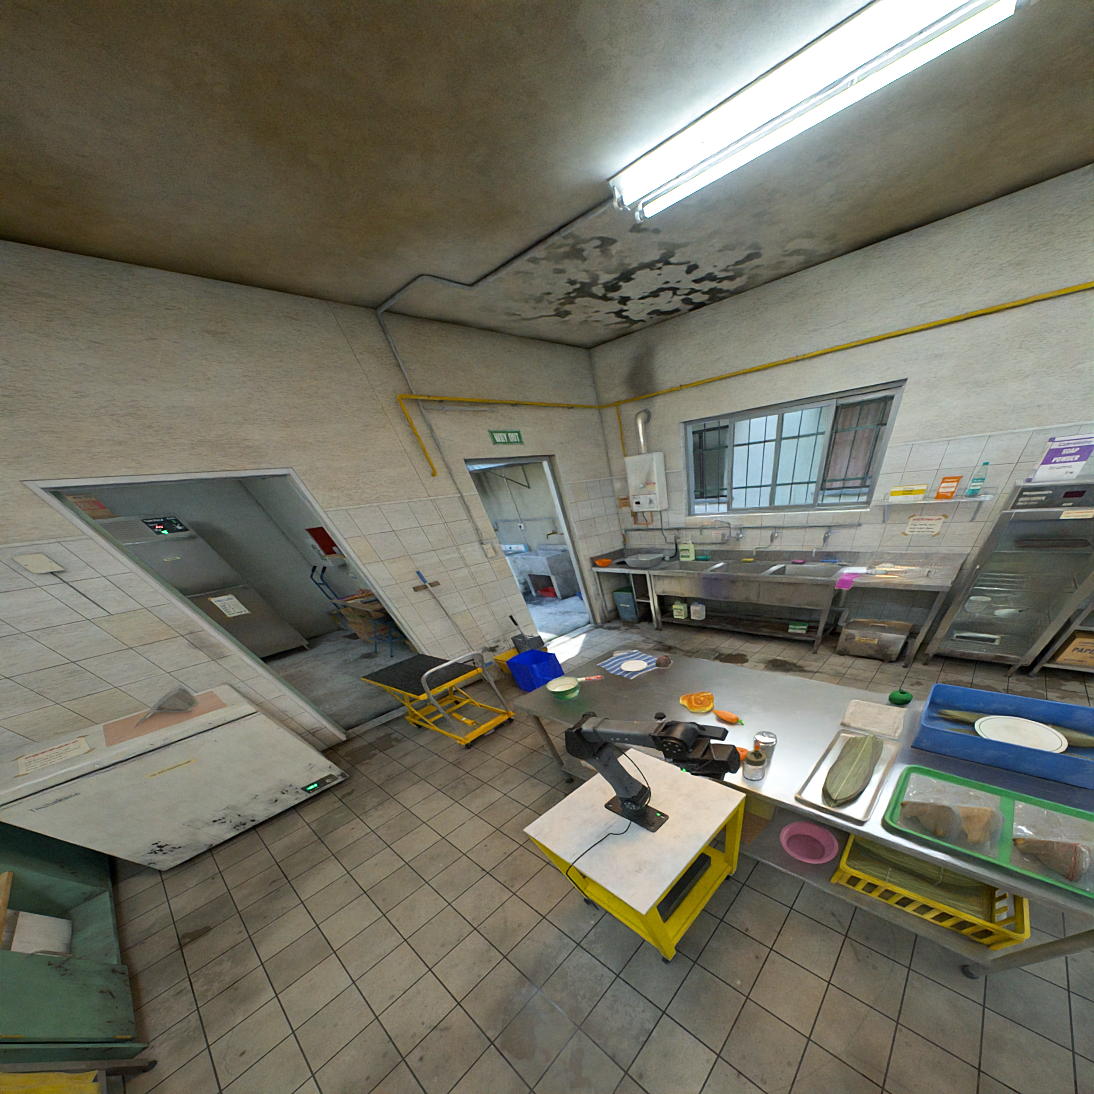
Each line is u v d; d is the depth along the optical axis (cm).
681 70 101.9
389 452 236.9
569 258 181.1
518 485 509.2
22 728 174.3
